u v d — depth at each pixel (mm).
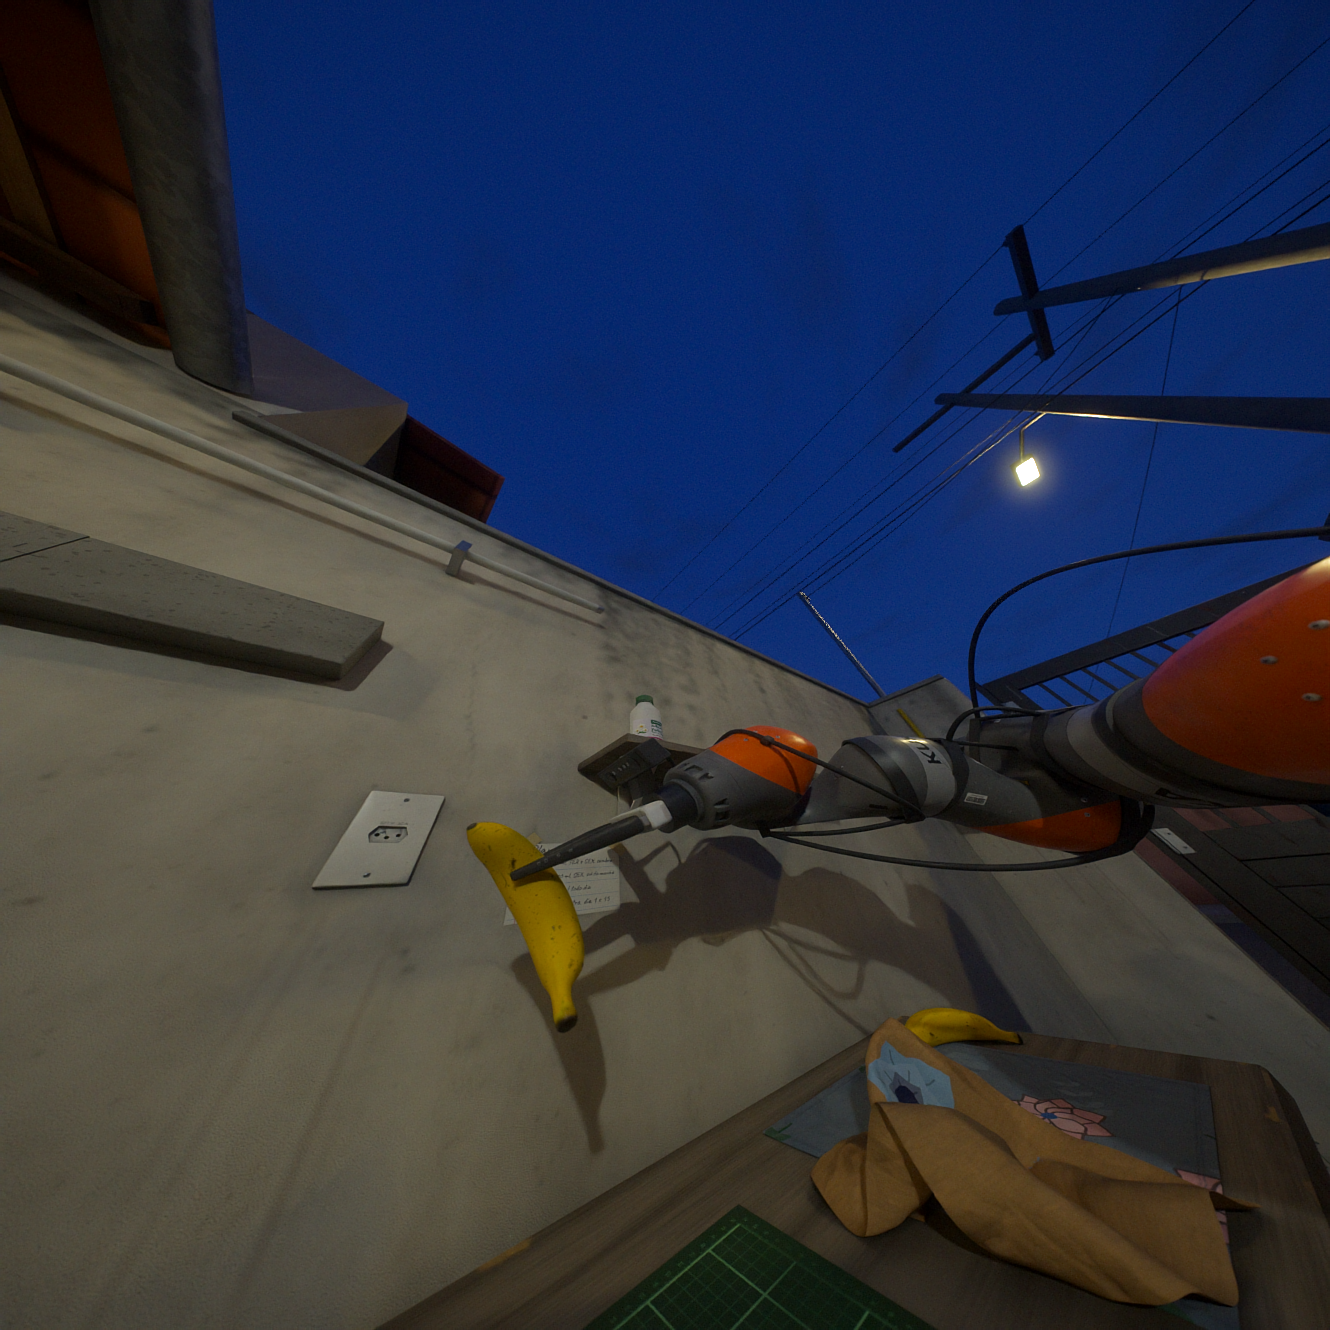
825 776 468
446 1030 306
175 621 357
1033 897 1238
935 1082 311
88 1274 182
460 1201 255
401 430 1260
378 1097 265
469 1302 213
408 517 772
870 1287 199
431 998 314
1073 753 332
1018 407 3935
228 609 394
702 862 589
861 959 647
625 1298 205
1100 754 307
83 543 358
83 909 249
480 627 668
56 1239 183
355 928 316
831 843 852
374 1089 266
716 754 388
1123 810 387
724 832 668
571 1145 302
